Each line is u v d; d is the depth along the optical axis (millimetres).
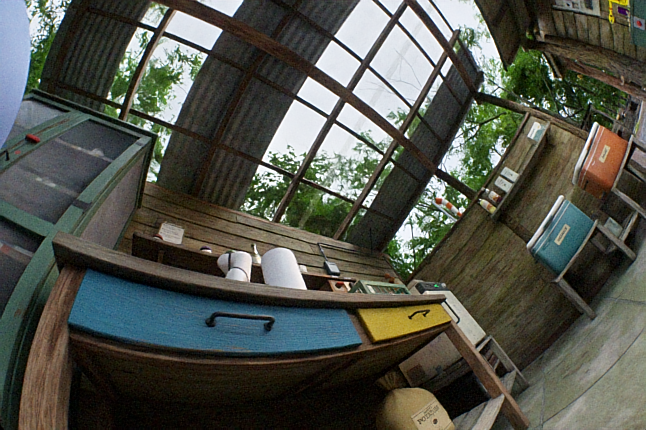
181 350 266
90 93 922
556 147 1413
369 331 565
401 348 794
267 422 611
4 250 144
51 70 625
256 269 1105
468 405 778
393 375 745
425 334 720
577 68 2127
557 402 359
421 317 772
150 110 12602
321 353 438
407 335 656
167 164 1518
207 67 1318
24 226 204
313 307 544
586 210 1096
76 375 273
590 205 1067
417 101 2147
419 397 622
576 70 2182
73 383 243
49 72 617
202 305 360
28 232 214
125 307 250
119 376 271
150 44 964
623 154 618
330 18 1460
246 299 434
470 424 477
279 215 2086
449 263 2134
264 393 568
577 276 1037
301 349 402
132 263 300
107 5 657
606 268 820
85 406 239
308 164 1962
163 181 1556
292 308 493
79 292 200
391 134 2062
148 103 13128
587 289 921
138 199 1064
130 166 721
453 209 3776
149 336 244
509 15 1612
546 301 1217
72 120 556
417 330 681
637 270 390
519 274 1503
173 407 469
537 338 1155
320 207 11323
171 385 351
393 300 727
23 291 140
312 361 419
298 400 775
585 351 472
